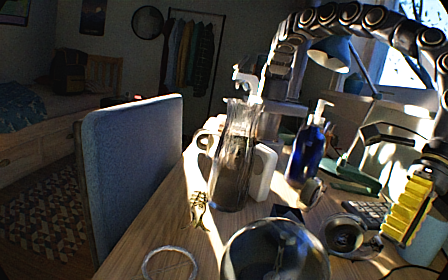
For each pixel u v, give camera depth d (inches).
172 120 23.48
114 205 14.64
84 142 12.36
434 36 10.07
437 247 11.68
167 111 22.11
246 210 16.46
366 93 39.08
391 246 14.51
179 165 21.87
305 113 29.44
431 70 10.59
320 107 19.78
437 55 9.90
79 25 100.25
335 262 12.49
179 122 26.64
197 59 80.48
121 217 15.62
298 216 15.44
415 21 11.38
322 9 17.20
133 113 16.19
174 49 80.48
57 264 36.41
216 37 97.44
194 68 85.77
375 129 11.44
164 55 83.71
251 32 95.65
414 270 12.09
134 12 96.95
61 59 73.05
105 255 14.68
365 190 22.94
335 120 41.87
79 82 79.60
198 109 107.18
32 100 58.71
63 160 74.20
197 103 106.40
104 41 101.63
